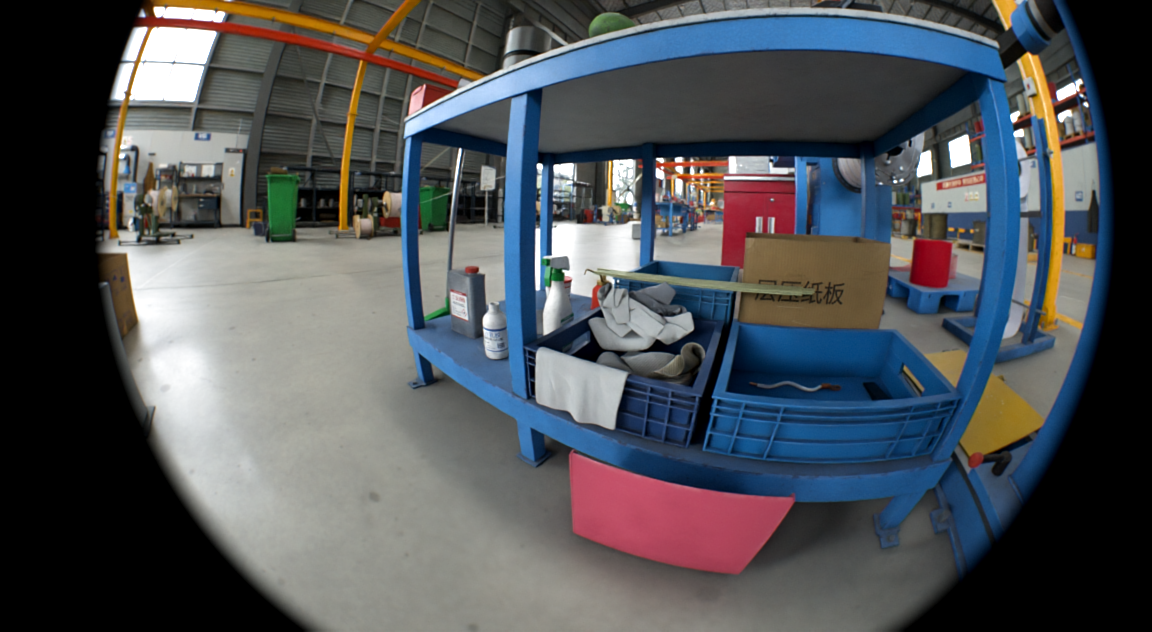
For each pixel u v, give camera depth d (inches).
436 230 234.36
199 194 75.47
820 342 18.38
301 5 144.21
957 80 7.70
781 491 9.44
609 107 25.90
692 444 13.68
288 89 169.78
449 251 36.74
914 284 44.35
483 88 19.69
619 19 14.93
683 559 8.08
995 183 5.14
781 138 30.87
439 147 376.08
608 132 34.81
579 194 711.18
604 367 15.50
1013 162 3.80
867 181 25.51
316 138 215.56
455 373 22.49
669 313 24.20
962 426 4.16
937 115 11.13
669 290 22.66
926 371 8.90
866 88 14.11
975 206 169.98
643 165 39.82
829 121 22.26
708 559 7.50
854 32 8.31
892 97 13.81
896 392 11.65
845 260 20.41
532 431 18.48
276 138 168.87
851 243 20.15
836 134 25.51
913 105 13.50
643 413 14.52
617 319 23.36
